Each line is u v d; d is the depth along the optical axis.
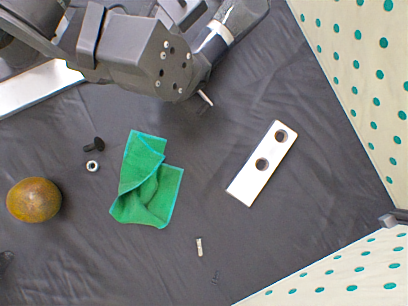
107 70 0.270
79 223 0.473
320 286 0.390
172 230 0.473
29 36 0.221
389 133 0.413
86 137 0.487
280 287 0.442
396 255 0.376
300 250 0.471
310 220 0.476
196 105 0.494
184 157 0.485
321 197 0.479
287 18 0.511
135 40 0.223
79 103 0.493
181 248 0.470
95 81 0.292
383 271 0.355
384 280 0.337
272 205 0.478
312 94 0.497
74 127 0.489
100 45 0.240
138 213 0.447
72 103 0.493
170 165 0.482
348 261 0.420
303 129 0.491
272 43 0.506
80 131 0.488
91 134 0.488
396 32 0.327
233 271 0.467
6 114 0.479
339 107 0.495
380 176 0.481
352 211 0.477
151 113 0.492
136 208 0.449
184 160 0.484
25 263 0.466
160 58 0.235
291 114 0.493
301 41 0.506
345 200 0.479
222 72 0.500
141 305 0.461
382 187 0.482
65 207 0.475
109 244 0.470
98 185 0.479
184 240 0.471
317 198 0.479
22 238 0.470
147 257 0.468
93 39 0.236
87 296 0.462
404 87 0.351
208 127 0.490
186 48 0.259
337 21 0.411
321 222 0.475
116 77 0.261
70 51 0.257
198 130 0.490
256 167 0.476
